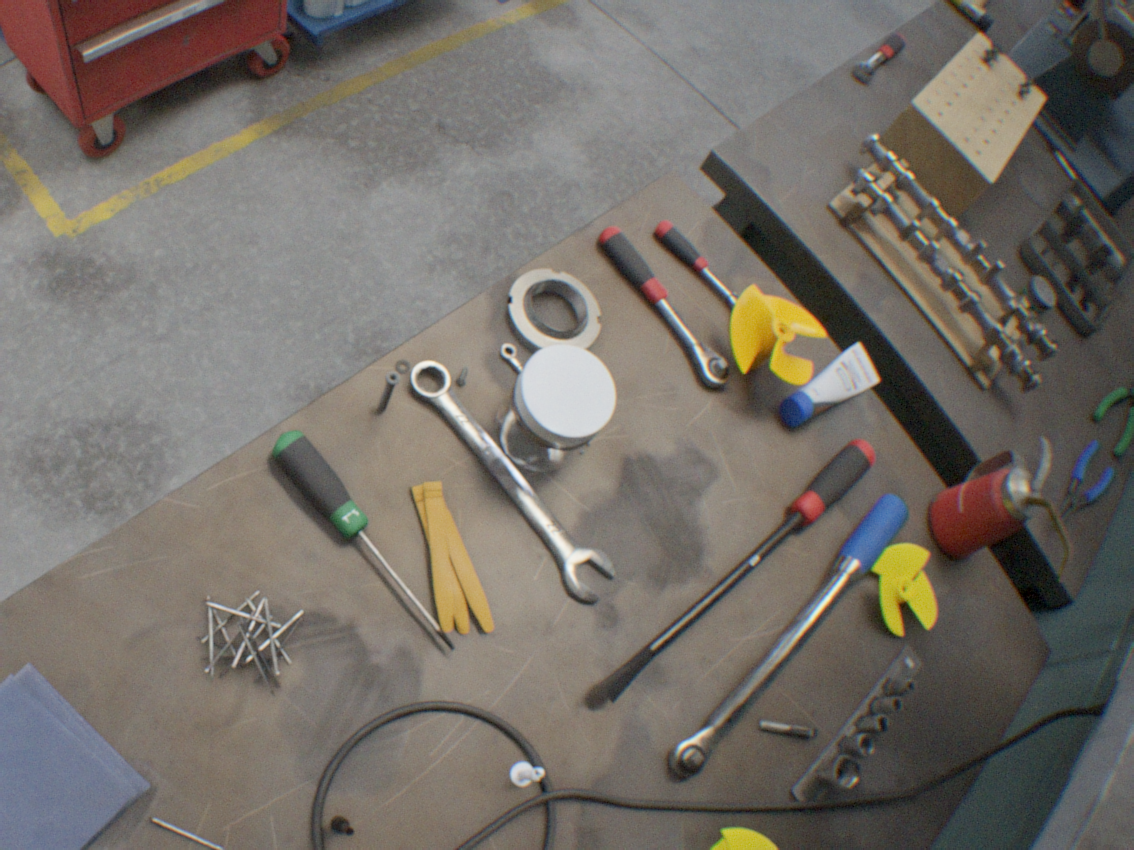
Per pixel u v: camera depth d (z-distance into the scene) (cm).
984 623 62.6
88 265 183.6
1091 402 72.4
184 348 175.4
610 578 65.7
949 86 79.7
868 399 72.2
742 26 224.0
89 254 184.8
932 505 66.8
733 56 217.3
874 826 56.1
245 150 196.4
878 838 55.6
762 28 224.4
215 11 172.4
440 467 69.5
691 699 61.5
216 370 173.4
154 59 174.7
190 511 68.1
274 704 62.2
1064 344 75.6
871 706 59.6
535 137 199.6
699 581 65.4
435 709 61.5
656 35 218.8
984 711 59.2
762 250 95.5
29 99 204.4
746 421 71.2
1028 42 100.0
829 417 71.4
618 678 60.2
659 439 70.5
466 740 60.9
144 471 165.0
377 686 62.7
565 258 77.8
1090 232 83.4
